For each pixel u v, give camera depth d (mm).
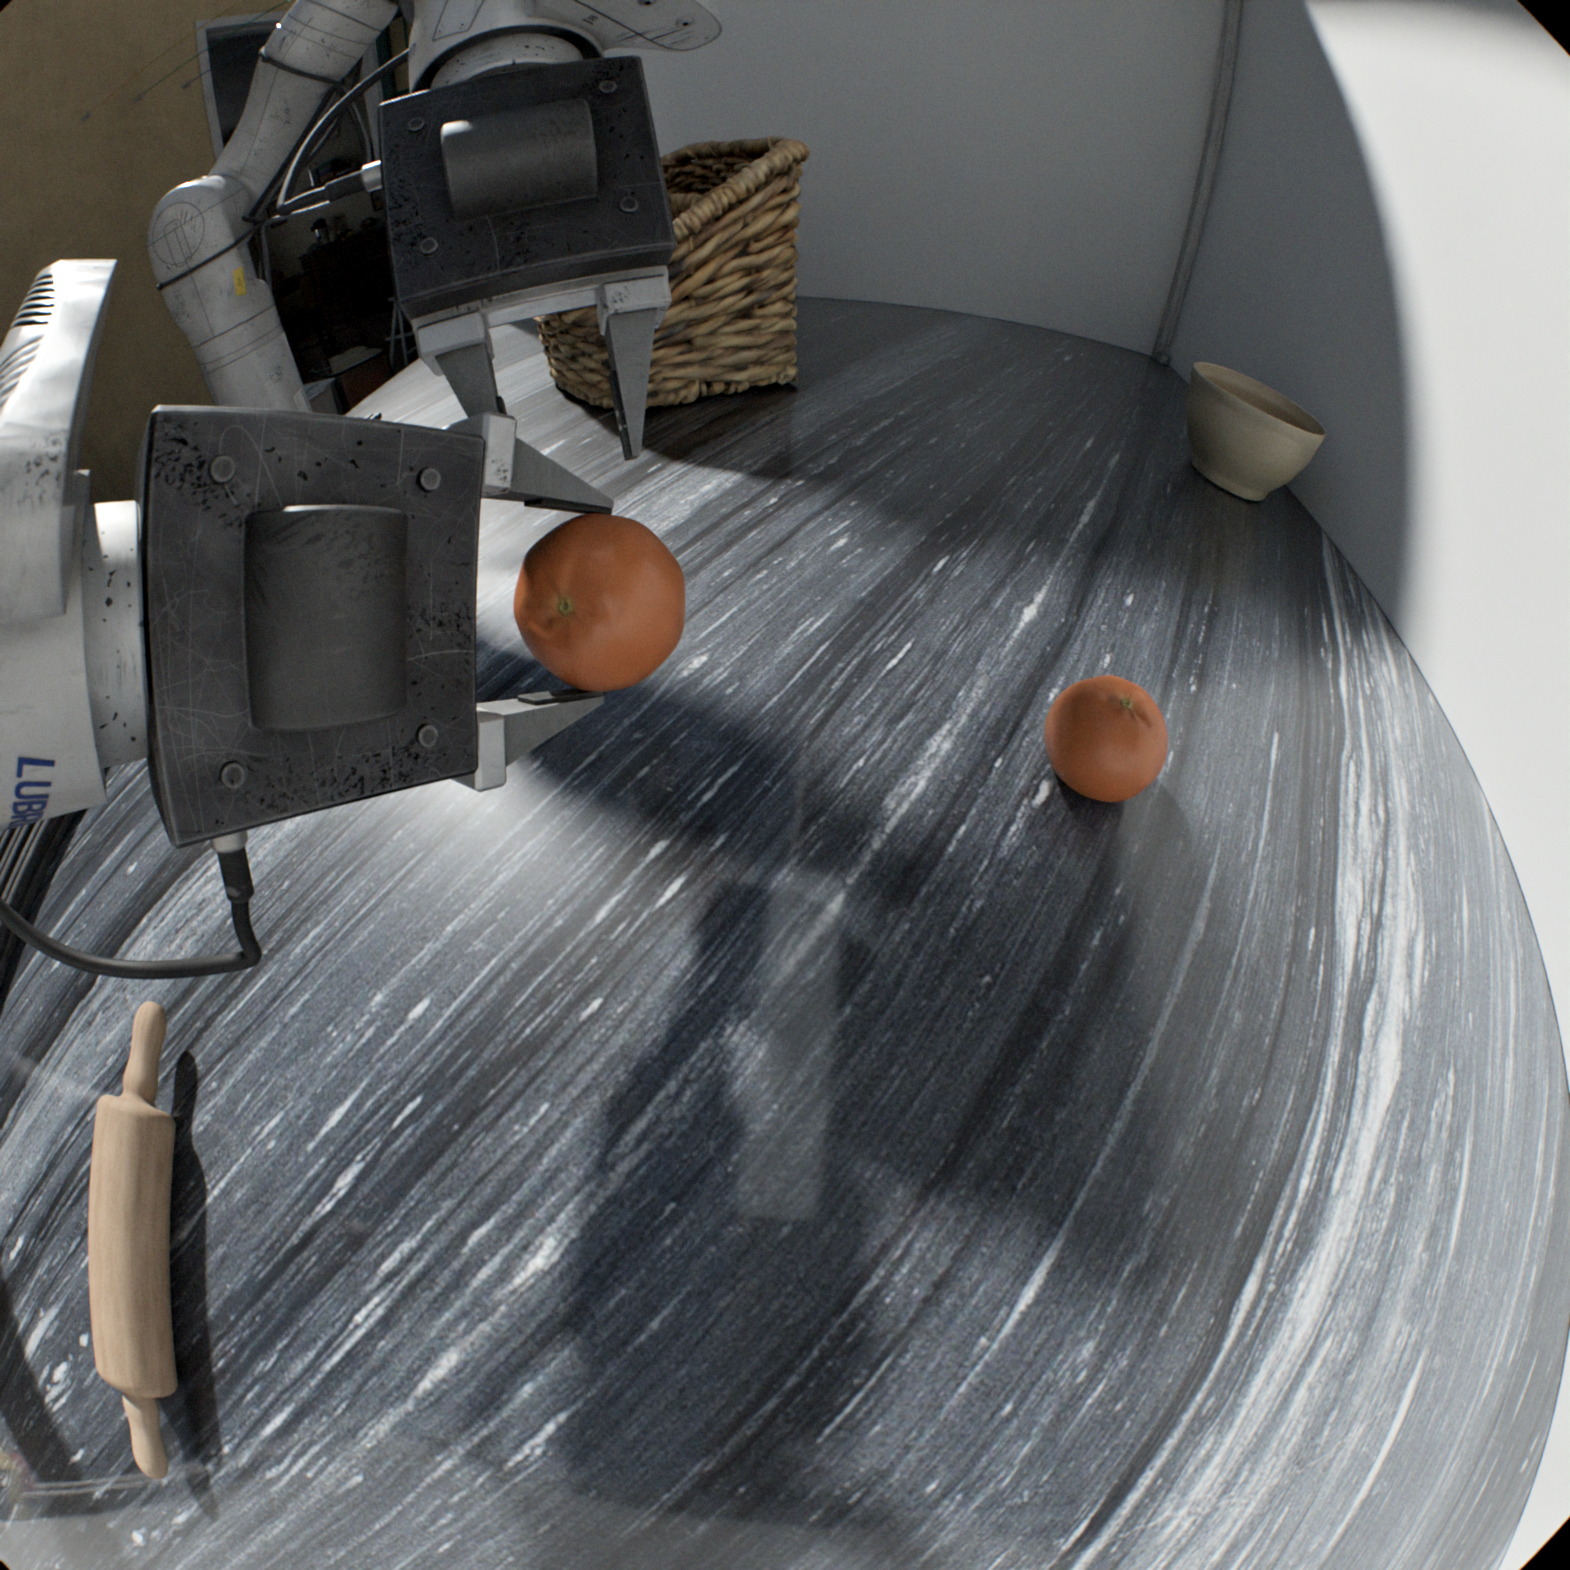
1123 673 352
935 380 625
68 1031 204
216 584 97
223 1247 164
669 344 505
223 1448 104
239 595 102
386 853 280
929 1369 162
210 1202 175
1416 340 294
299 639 106
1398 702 352
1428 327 272
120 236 735
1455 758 320
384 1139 205
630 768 310
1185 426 621
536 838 286
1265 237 467
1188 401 499
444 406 613
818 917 265
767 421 540
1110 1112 213
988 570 406
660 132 636
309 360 3654
